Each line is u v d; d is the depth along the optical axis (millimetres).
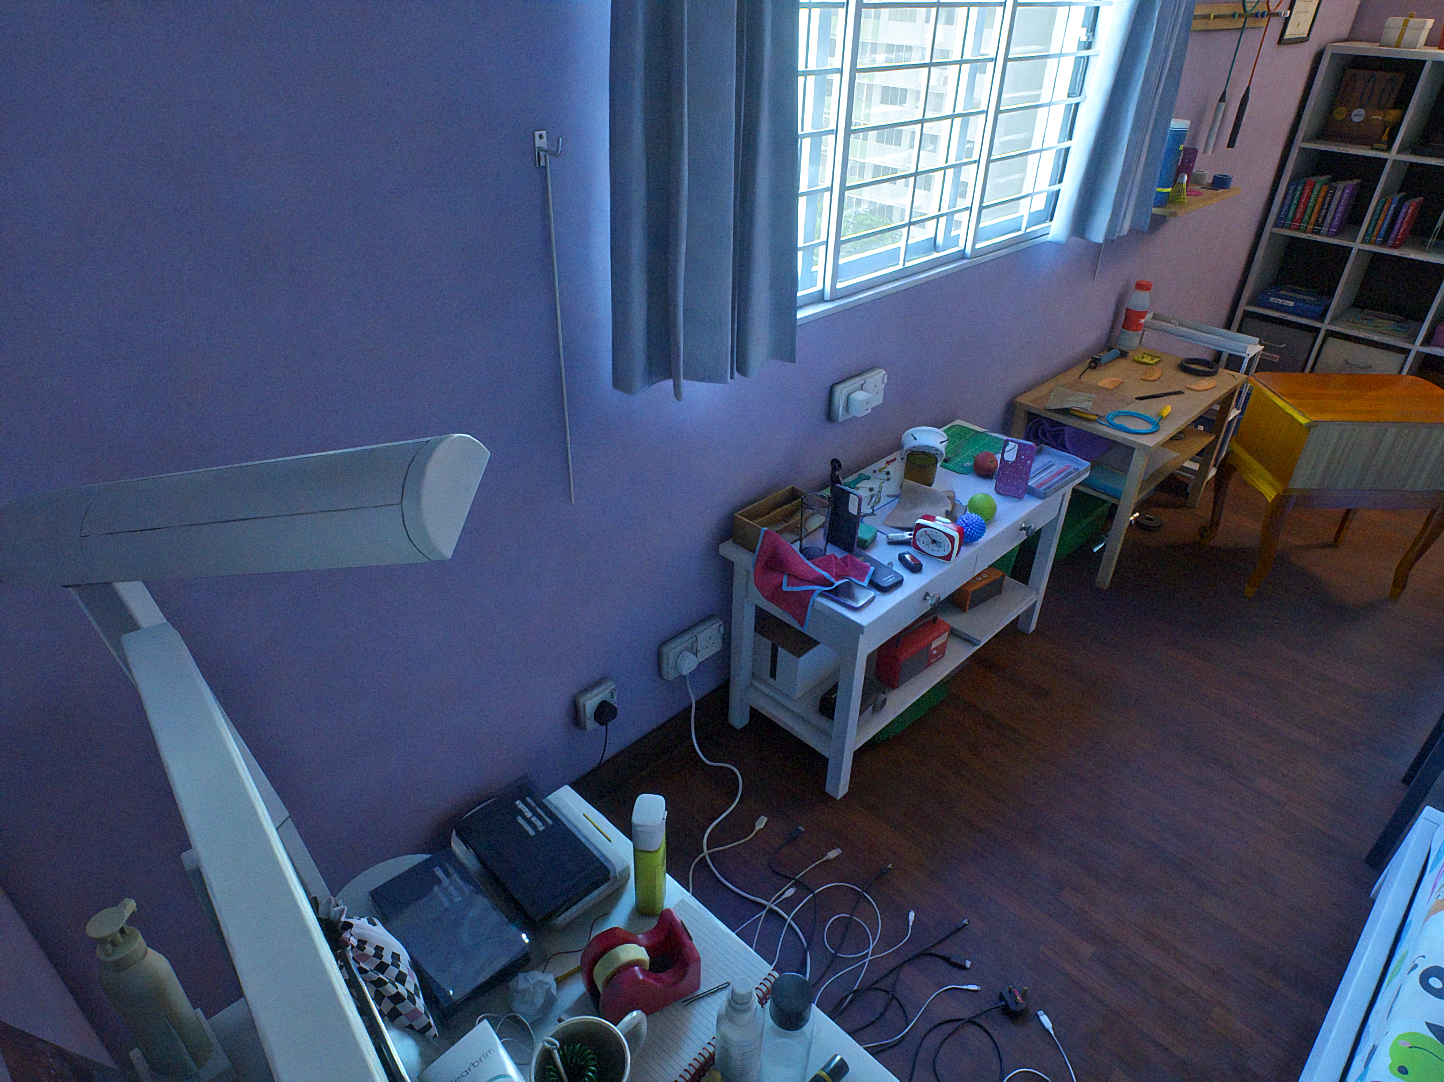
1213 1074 1643
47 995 1091
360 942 778
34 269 981
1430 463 2651
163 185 1035
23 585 694
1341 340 4036
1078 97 2483
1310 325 4407
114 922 704
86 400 1065
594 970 848
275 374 1211
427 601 1546
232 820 332
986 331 2616
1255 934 1886
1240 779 2249
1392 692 2542
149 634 479
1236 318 4289
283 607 1356
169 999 746
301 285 1189
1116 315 3290
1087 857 2037
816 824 2092
